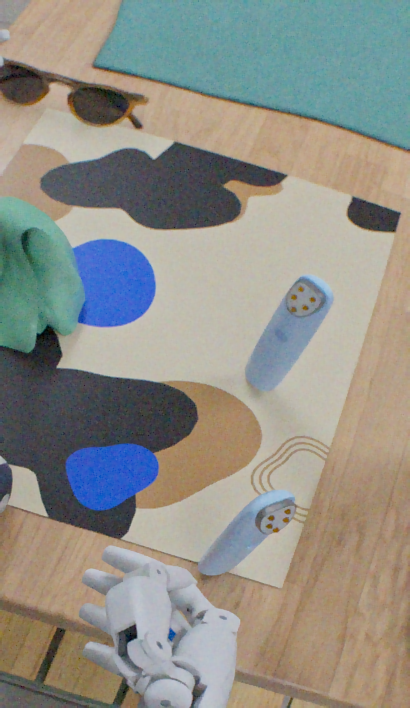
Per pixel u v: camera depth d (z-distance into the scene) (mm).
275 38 952
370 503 786
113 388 795
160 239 846
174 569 451
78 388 792
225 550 671
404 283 859
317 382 815
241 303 832
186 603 477
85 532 756
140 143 881
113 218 849
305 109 915
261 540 664
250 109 913
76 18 939
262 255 851
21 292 761
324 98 924
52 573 743
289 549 765
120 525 759
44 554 747
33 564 744
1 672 1428
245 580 756
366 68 950
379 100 934
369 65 953
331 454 796
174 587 452
